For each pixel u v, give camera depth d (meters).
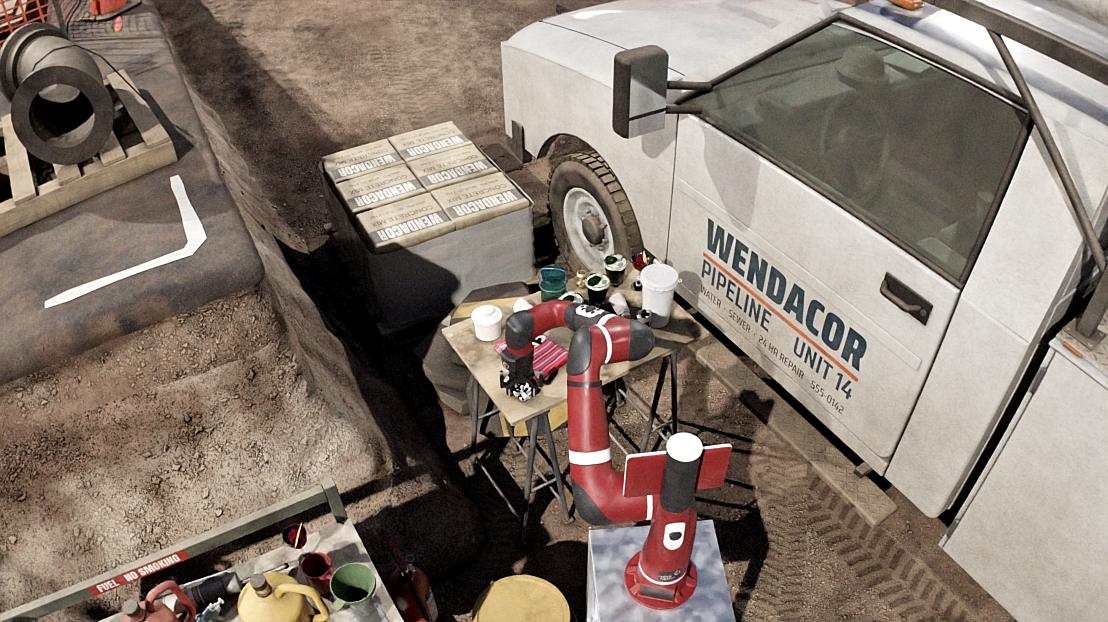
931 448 2.294
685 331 2.748
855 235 2.306
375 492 2.789
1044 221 1.762
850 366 2.529
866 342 2.421
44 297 2.117
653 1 3.945
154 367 2.236
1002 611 2.615
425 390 3.657
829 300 2.508
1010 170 1.832
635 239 3.586
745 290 2.916
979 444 2.126
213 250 2.270
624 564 2.177
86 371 2.147
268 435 2.562
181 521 2.438
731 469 3.255
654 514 1.937
